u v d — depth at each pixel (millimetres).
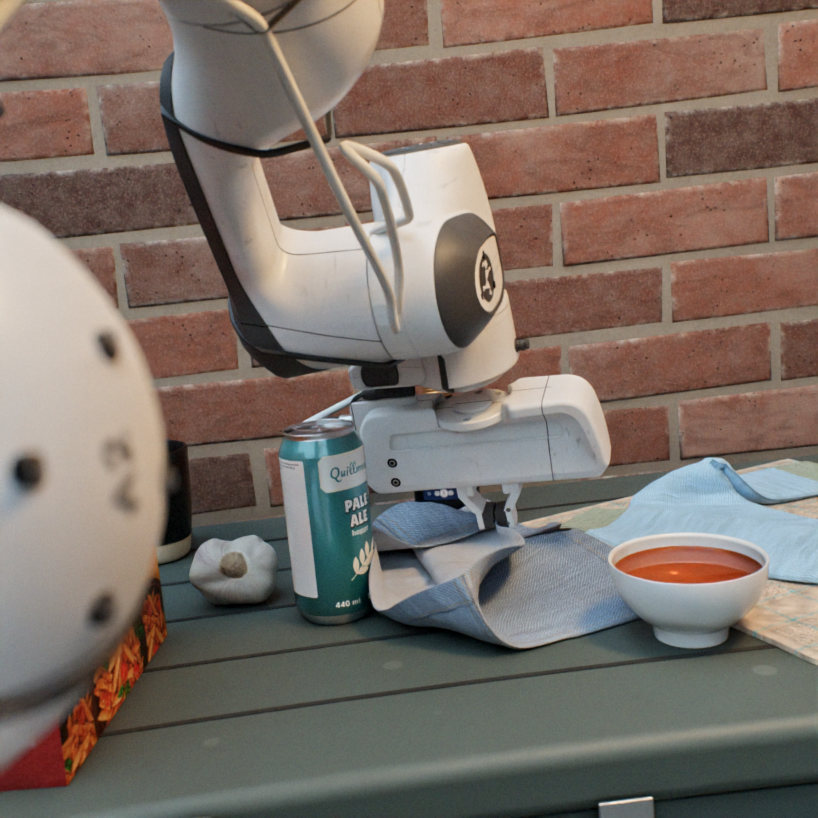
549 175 1160
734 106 1169
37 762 666
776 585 851
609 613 829
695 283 1198
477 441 895
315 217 1146
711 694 702
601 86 1149
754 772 664
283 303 746
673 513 988
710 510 1012
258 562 910
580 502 1110
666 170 1174
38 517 170
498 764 651
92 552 181
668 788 661
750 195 1186
